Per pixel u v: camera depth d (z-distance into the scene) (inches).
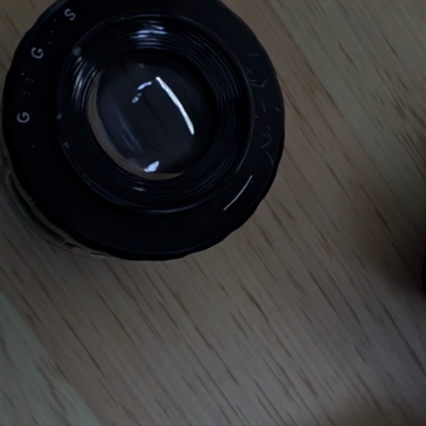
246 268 9.03
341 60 9.51
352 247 9.40
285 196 9.21
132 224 6.43
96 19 6.45
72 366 8.43
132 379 8.60
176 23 6.48
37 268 8.40
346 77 9.51
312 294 9.22
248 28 6.85
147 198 6.35
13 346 8.28
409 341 9.53
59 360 8.40
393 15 9.74
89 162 6.25
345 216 9.40
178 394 8.72
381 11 9.70
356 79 9.55
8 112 6.23
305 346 9.16
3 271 8.30
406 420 9.45
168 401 8.69
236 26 6.78
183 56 6.56
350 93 9.51
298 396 9.10
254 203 6.73
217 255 8.94
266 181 6.77
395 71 9.70
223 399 8.86
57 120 6.11
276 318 9.09
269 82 6.83
